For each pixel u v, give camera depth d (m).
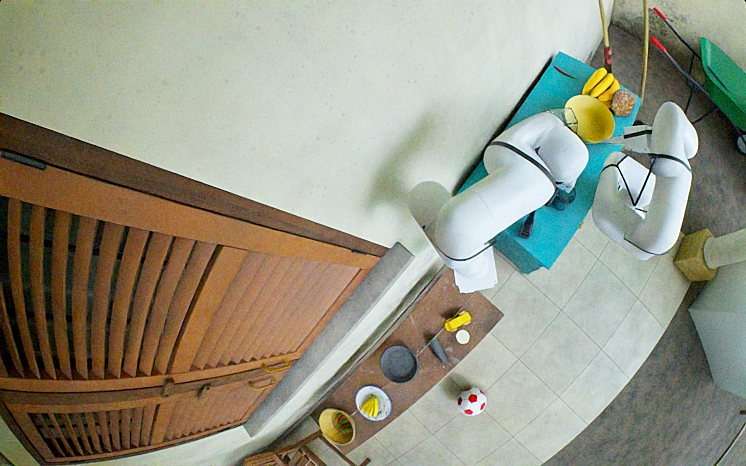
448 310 1.259
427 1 0.339
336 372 1.560
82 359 0.277
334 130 0.426
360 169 0.538
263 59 0.266
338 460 1.838
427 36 0.400
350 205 0.594
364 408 1.322
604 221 0.400
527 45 0.636
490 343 1.527
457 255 0.381
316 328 0.914
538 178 0.328
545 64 0.821
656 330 0.994
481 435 1.418
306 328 0.887
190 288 0.423
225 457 1.345
